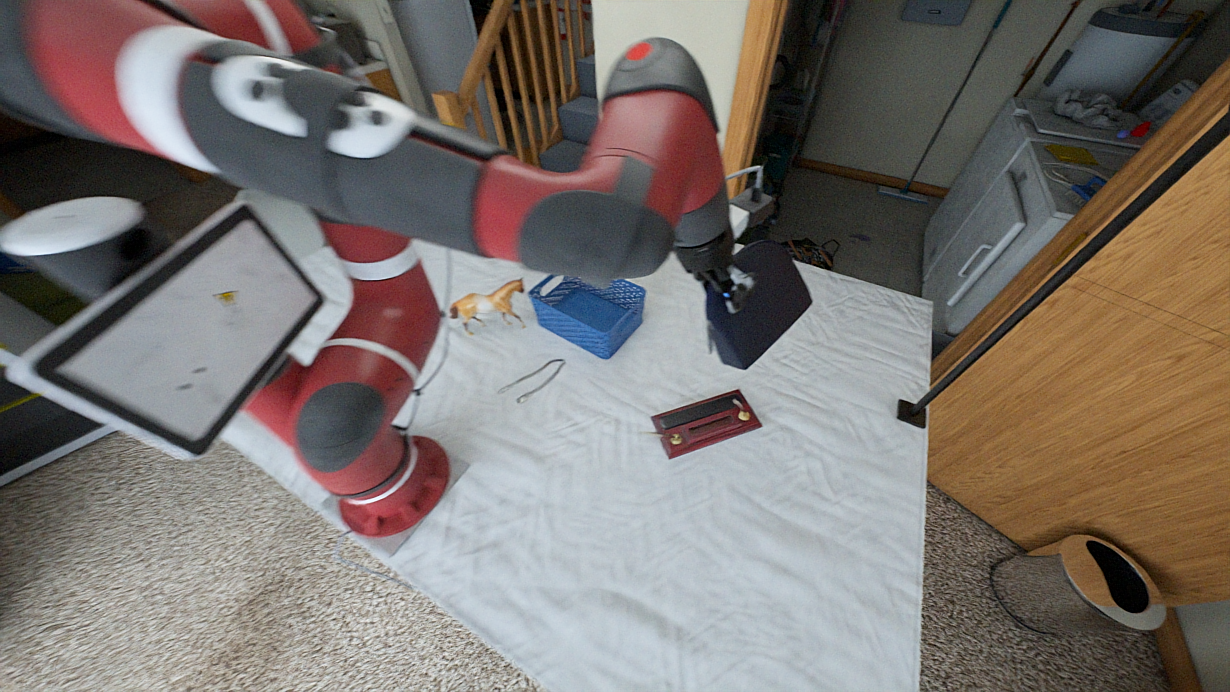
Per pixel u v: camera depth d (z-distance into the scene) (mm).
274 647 1266
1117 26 2017
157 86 225
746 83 1085
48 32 220
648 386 968
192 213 2967
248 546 1460
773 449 861
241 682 1208
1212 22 2115
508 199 239
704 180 344
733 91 1126
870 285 1238
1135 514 1154
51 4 222
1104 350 1018
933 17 2546
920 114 2990
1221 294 832
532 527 747
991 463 1403
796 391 964
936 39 2684
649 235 256
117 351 339
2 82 232
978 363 1263
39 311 1803
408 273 584
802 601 674
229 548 1455
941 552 1480
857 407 936
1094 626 1144
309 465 532
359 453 549
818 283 1241
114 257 334
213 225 414
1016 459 1330
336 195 246
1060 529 1341
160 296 369
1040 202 1512
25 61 222
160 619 1310
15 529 1488
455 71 2994
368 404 518
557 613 658
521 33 4118
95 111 237
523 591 678
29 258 311
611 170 251
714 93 1153
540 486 799
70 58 222
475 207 242
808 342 1073
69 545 1454
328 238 510
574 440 868
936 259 2389
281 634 1288
